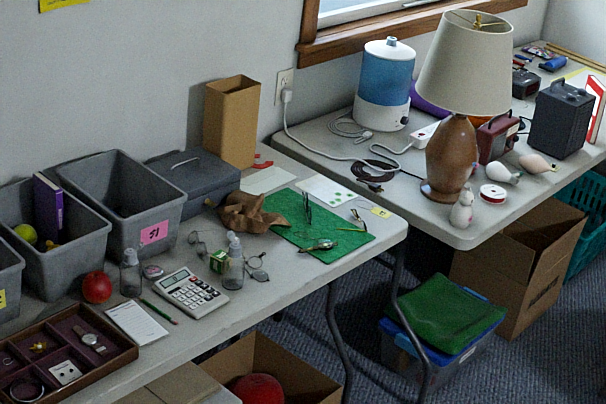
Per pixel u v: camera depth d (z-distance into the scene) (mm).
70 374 1601
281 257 2057
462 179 2346
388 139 2694
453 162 2300
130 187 2124
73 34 1931
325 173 2496
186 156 2269
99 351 1664
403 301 2792
